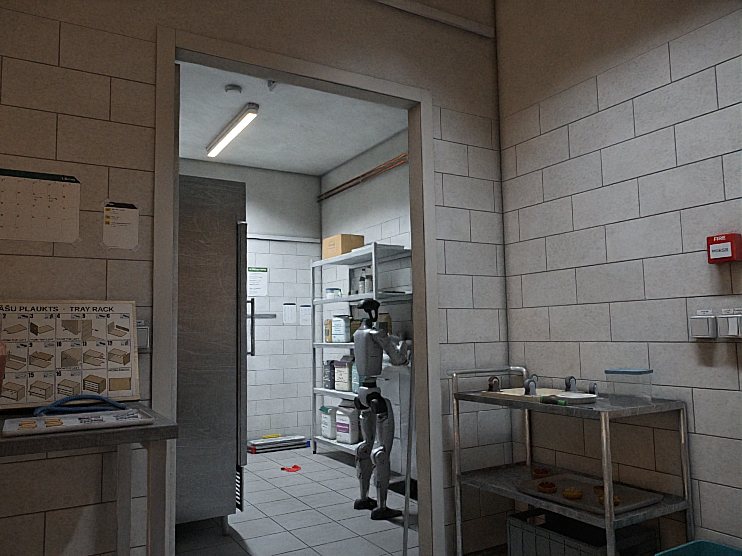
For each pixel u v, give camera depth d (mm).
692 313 1934
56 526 1703
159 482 1322
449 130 2603
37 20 1795
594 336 2264
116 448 1803
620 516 1796
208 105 4408
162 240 1921
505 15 2753
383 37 2467
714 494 1855
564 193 2413
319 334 6260
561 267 2415
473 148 2667
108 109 1877
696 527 1901
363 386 3628
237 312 3330
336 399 5950
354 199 5753
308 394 6134
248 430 5774
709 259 1844
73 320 1712
